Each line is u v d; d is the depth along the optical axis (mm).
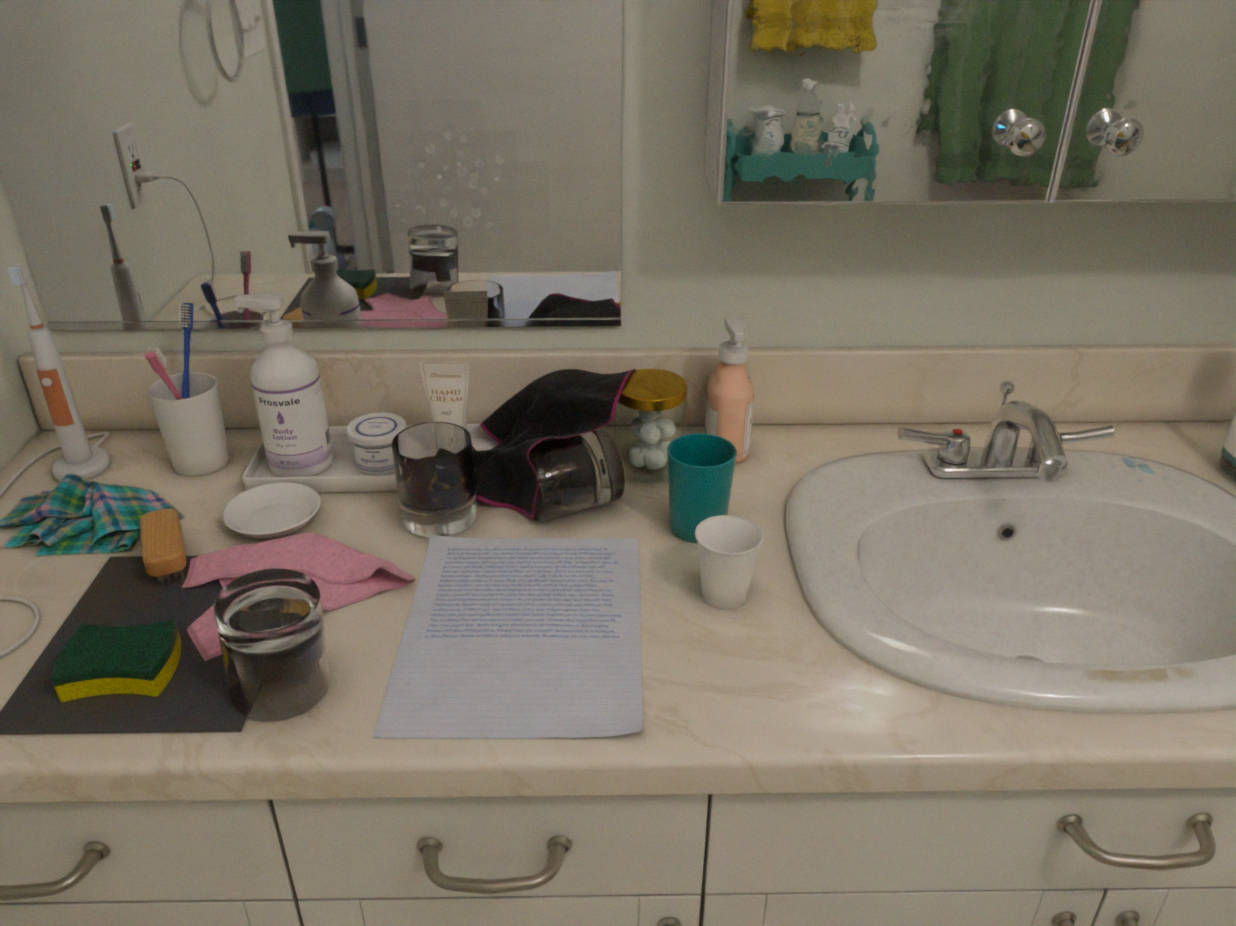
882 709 814
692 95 1054
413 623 909
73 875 805
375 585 954
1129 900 887
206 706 814
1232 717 806
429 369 1091
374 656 871
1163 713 810
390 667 859
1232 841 848
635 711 811
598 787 781
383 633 898
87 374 1188
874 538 1041
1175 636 1055
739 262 1150
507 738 787
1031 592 1116
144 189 1091
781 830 832
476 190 1097
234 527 1017
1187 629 1045
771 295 1171
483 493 1070
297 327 1174
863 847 845
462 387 1098
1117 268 1160
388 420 1139
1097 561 1092
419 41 1017
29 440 1210
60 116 1050
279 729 796
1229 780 787
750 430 1145
